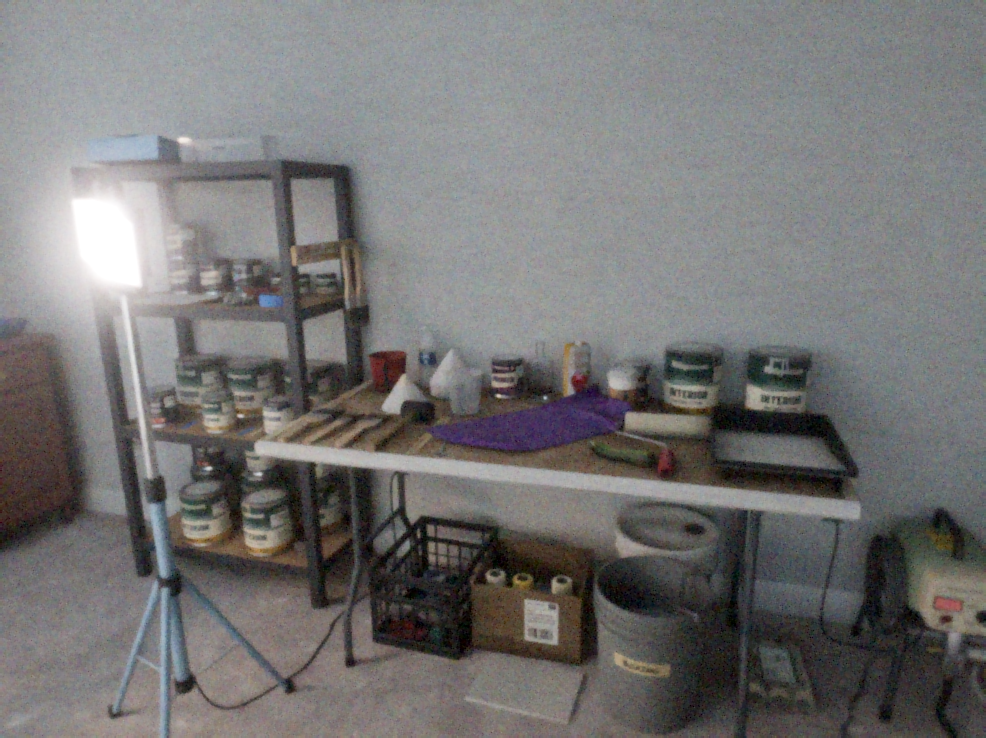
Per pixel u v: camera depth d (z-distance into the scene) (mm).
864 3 1816
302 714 1861
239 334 2671
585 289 2223
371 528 2677
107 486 3087
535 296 2279
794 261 2019
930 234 1899
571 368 2111
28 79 2673
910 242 1918
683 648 1703
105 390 2949
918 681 1951
